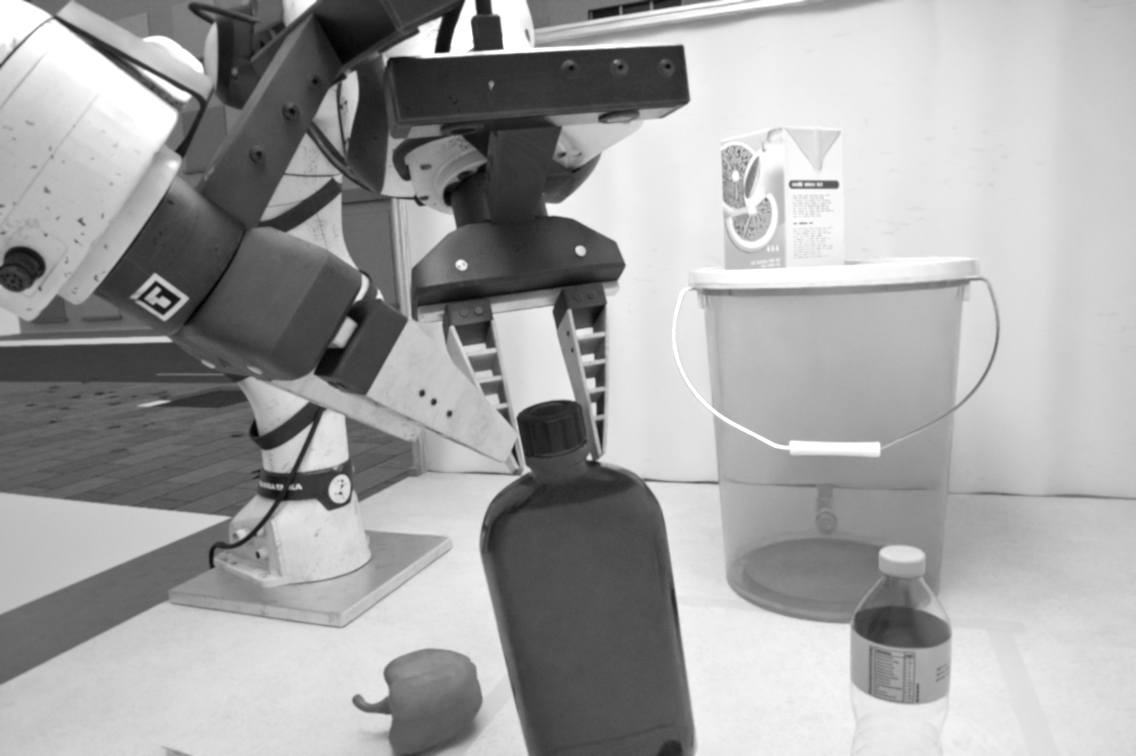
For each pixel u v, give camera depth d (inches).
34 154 8.71
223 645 35.05
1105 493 47.86
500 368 15.71
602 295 16.54
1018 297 47.87
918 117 48.12
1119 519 43.80
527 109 12.53
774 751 25.49
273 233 10.76
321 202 37.44
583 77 12.74
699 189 53.62
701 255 54.30
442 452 62.99
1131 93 44.22
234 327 10.27
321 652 34.03
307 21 11.78
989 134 46.90
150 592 126.18
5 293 9.46
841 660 30.93
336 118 34.54
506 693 30.02
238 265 10.66
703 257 54.30
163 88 10.68
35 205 8.84
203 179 11.60
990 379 49.13
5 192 8.66
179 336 11.41
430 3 10.87
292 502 40.14
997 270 48.04
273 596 38.56
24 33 8.82
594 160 22.61
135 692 31.17
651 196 54.78
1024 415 48.61
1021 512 46.12
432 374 11.43
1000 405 49.21
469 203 16.57
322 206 37.55
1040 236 46.73
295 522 40.07
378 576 40.51
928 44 47.37
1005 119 46.59
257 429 41.79
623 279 56.16
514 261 16.07
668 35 52.47
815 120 50.45
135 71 10.35
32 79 8.71
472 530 48.96
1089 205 45.92
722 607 36.31
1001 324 48.47
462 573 42.16
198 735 28.01
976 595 35.73
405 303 61.07
